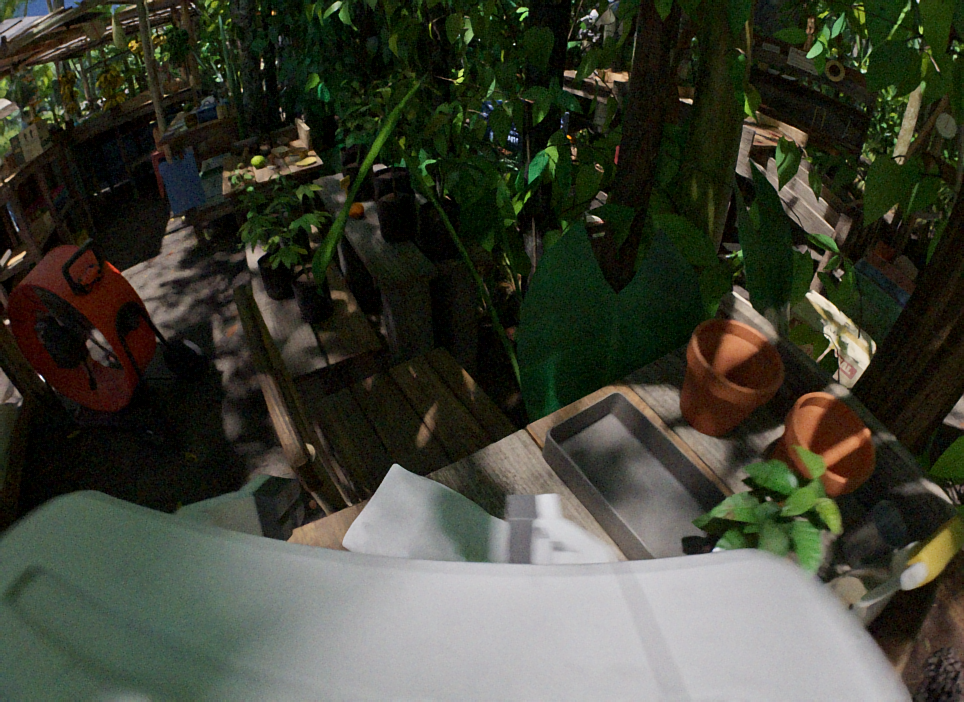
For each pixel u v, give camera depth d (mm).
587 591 72
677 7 576
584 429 488
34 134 1584
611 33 2966
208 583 67
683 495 424
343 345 1132
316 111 2357
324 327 1184
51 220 1938
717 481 438
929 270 392
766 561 71
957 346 344
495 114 1158
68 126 2310
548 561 110
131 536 75
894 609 251
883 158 466
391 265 1084
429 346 1289
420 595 72
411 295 1133
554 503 122
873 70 333
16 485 939
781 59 2632
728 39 601
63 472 1165
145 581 62
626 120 788
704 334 488
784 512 229
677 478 434
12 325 931
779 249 710
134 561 67
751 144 1554
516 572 79
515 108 1276
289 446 456
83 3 1155
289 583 71
